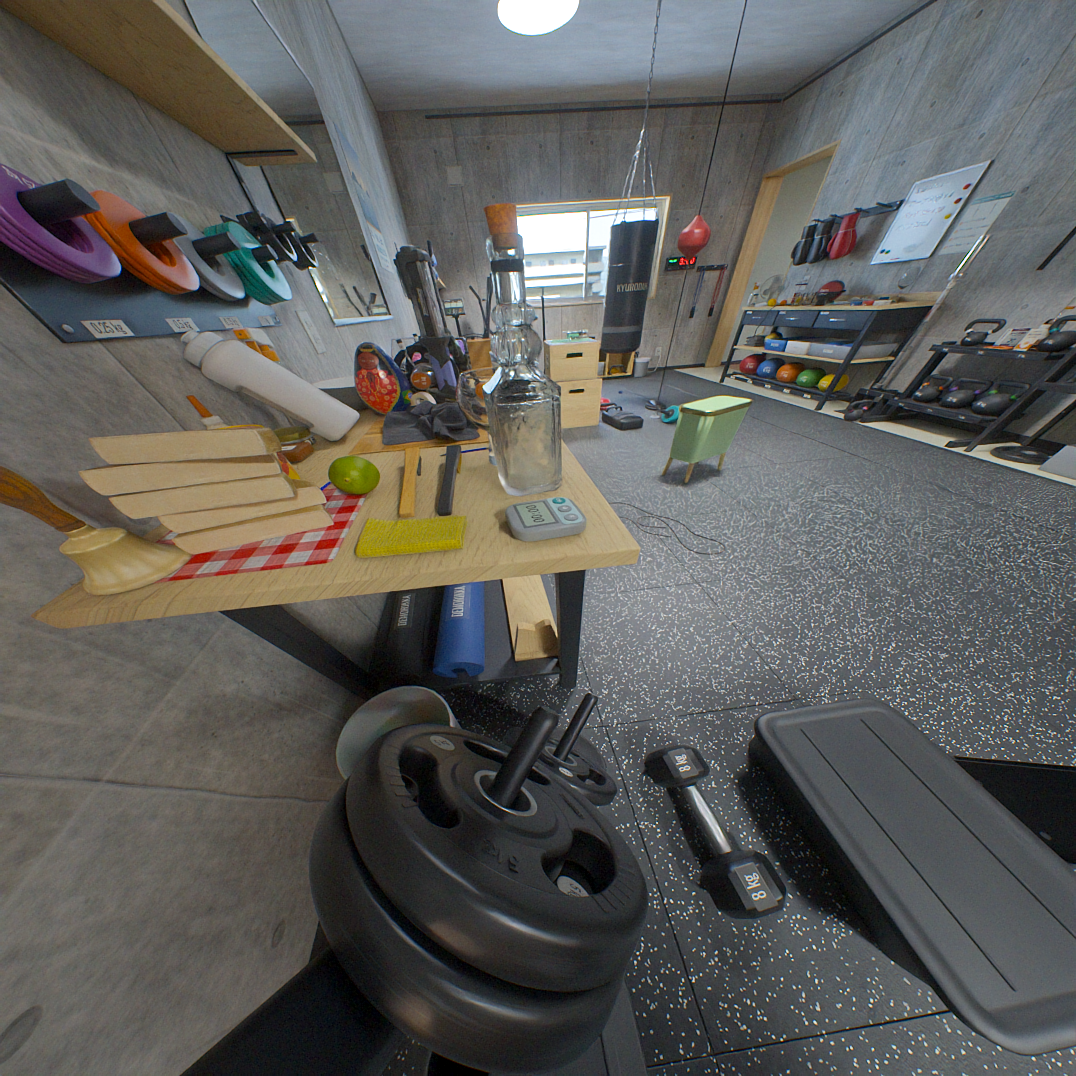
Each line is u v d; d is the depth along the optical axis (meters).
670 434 2.564
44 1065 0.263
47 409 0.340
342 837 0.225
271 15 1.069
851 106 2.547
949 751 0.749
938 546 1.317
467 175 3.157
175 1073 0.340
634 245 2.451
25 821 0.276
